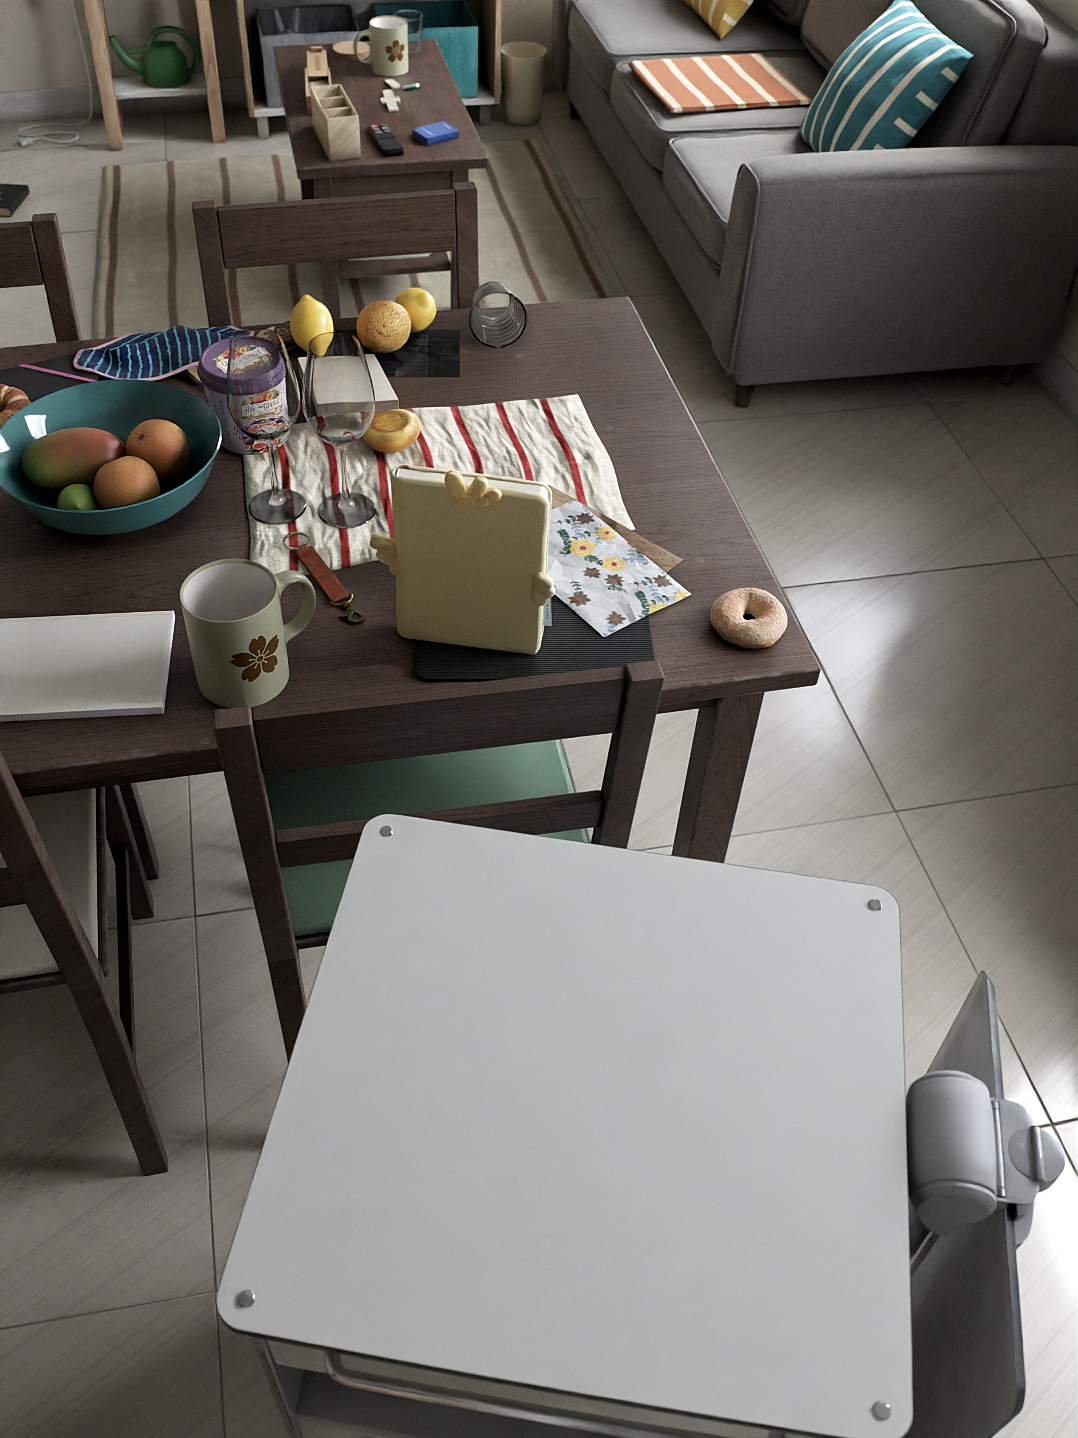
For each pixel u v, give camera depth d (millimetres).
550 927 1047
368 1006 991
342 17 4109
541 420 1733
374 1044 969
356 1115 930
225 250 1869
